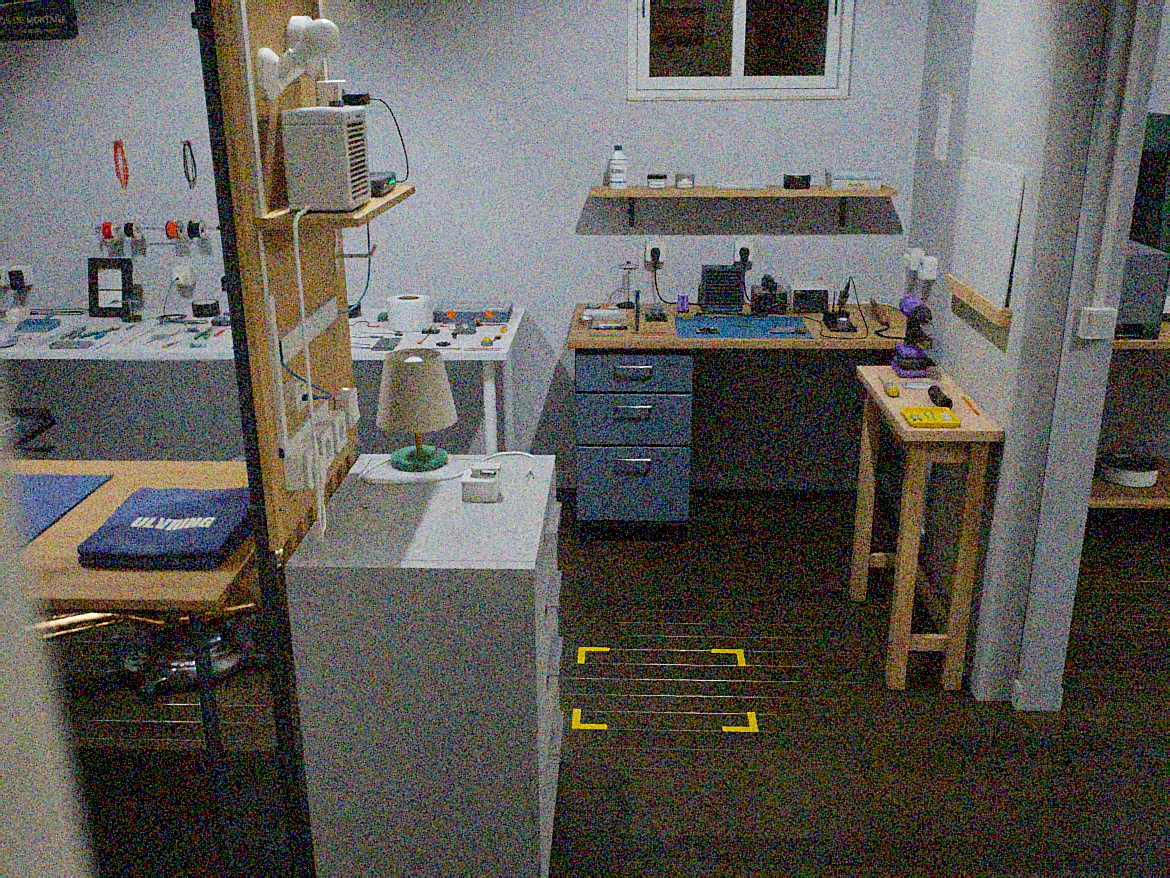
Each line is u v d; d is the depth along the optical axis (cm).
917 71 393.7
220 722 291.6
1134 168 248.2
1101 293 256.3
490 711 203.0
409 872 215.5
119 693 305.4
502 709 202.8
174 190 418.8
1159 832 247.1
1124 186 249.6
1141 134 245.8
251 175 178.0
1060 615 284.4
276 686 203.8
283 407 191.8
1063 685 305.2
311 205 184.6
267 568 196.2
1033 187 258.2
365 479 233.7
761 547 393.3
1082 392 265.3
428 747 206.1
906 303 319.4
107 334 390.9
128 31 401.0
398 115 406.4
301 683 202.9
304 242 207.8
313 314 208.0
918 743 280.0
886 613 345.7
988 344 289.7
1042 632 286.2
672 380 374.3
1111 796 259.2
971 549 288.7
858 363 428.9
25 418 390.0
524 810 209.7
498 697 202.0
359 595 196.5
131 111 410.1
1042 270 260.3
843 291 372.8
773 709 295.2
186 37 400.8
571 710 295.5
